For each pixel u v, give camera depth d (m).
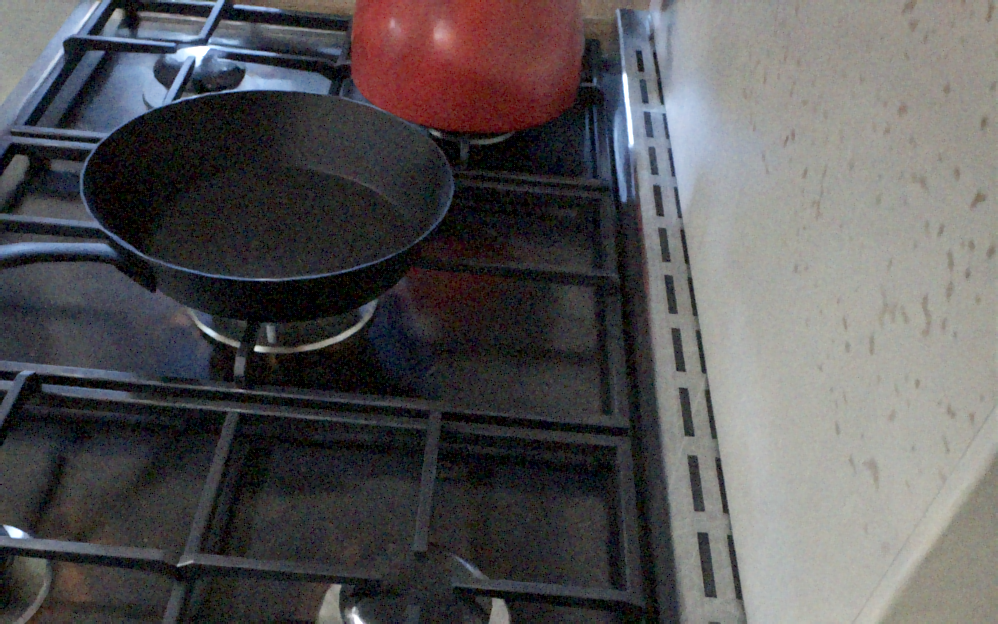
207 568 0.483
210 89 0.825
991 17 0.286
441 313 0.687
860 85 0.382
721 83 0.611
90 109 0.834
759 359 0.482
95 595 0.514
